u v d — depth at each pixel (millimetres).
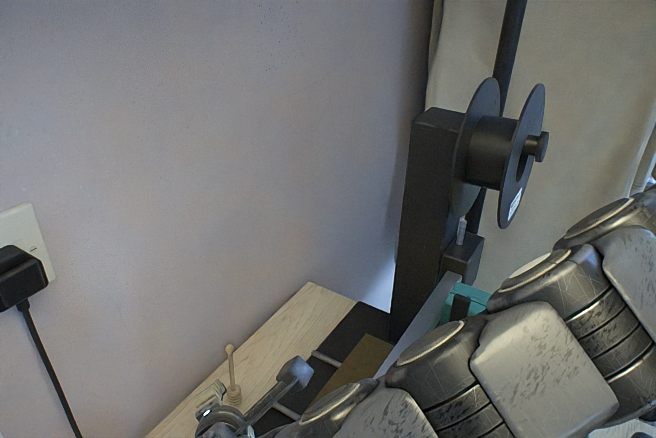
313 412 220
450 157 559
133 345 622
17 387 499
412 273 663
